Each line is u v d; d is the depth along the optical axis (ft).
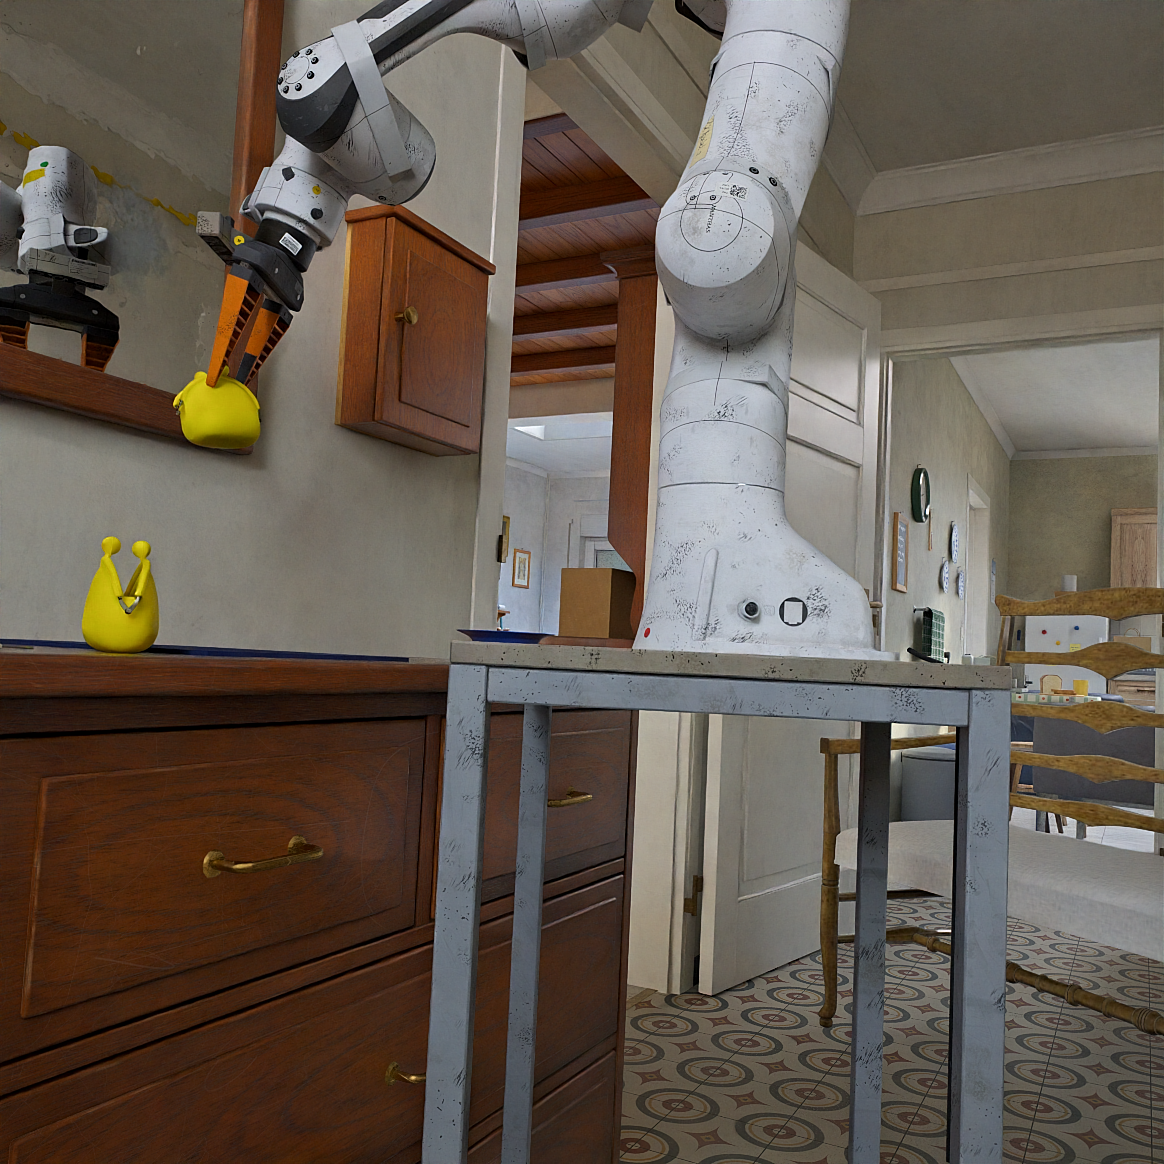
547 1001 4.156
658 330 9.468
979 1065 2.248
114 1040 2.430
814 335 10.415
